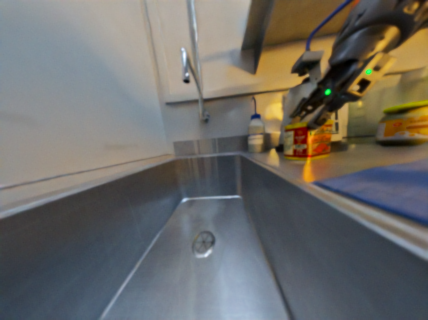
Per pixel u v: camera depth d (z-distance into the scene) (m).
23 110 0.163
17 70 0.162
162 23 0.457
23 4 0.173
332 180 0.105
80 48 0.236
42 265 0.115
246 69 0.469
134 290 0.184
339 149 0.252
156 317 0.154
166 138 0.538
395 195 0.075
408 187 0.084
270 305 0.155
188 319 0.149
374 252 0.056
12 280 0.100
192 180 0.451
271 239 0.180
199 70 0.455
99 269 0.161
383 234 0.052
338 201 0.076
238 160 0.416
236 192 0.449
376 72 0.135
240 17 0.441
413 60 0.424
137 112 0.370
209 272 0.197
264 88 0.459
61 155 0.194
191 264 0.212
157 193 0.300
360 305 0.064
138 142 0.362
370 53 0.155
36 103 0.174
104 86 0.274
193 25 0.428
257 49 0.419
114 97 0.296
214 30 0.451
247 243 0.244
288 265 0.135
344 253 0.069
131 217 0.216
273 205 0.159
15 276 0.101
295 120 0.247
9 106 0.153
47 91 0.186
